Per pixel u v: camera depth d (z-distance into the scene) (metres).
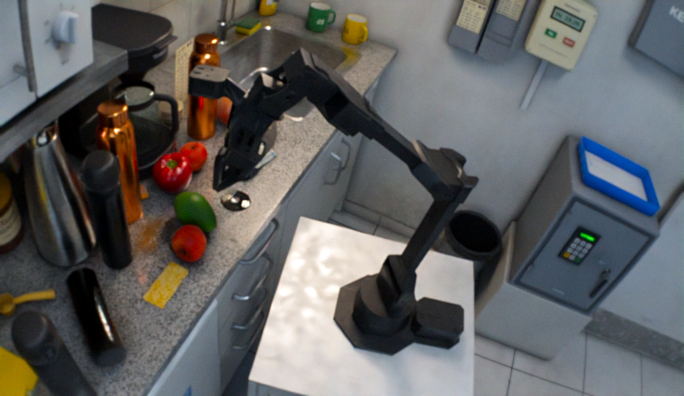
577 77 1.521
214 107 1.063
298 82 0.537
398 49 1.735
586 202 1.380
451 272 1.189
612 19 1.335
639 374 1.904
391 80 1.828
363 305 0.973
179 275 0.816
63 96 0.540
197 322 0.788
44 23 0.443
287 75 0.546
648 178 1.500
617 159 1.555
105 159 0.652
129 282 0.779
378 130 0.628
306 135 1.205
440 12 1.583
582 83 1.526
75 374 0.513
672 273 1.661
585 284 1.577
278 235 1.302
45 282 0.723
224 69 0.575
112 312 0.726
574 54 1.385
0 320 0.635
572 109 1.603
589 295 1.547
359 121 0.579
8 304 0.660
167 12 1.238
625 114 1.517
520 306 1.754
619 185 1.465
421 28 1.648
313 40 1.629
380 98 1.896
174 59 1.356
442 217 0.810
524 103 1.655
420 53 1.712
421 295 1.115
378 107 1.925
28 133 0.498
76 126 0.901
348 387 0.901
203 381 0.965
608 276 1.477
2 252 0.726
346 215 2.315
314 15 1.642
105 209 0.685
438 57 1.695
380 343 0.984
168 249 0.855
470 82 1.708
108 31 0.784
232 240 0.908
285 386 0.874
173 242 0.811
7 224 0.707
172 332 0.732
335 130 1.262
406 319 0.981
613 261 1.469
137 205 0.862
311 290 1.061
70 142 0.939
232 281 1.047
